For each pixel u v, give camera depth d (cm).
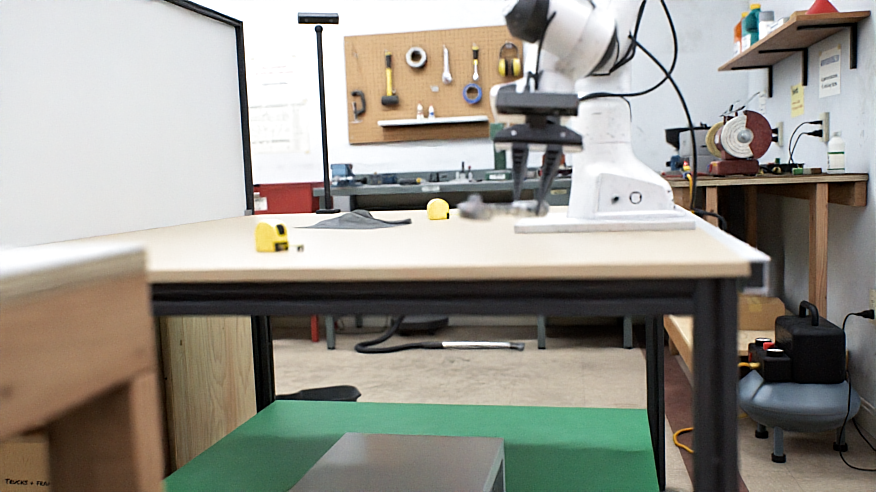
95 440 67.9
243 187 253.3
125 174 191.6
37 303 55.1
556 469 191.0
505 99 118.6
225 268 105.1
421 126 485.3
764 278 96.3
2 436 51.4
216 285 106.6
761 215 429.7
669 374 361.4
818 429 246.9
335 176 419.3
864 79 275.2
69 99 172.1
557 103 116.4
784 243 384.3
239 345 286.5
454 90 479.8
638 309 95.3
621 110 147.4
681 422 294.1
